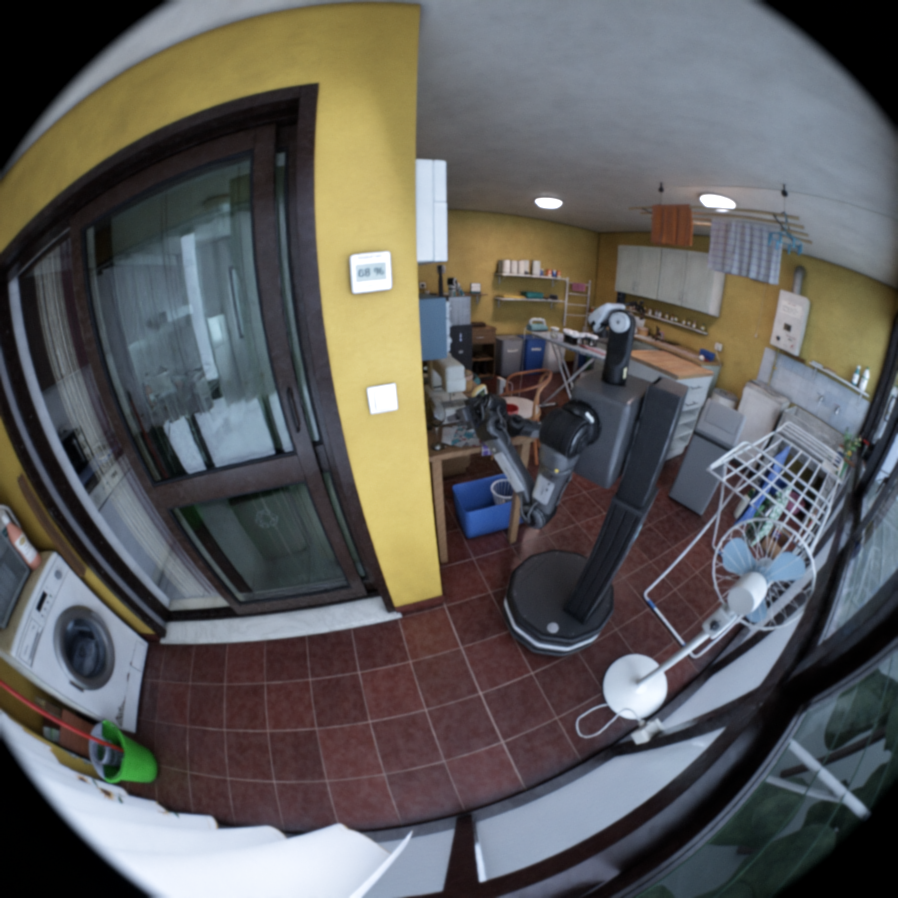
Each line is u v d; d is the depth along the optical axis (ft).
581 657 3.918
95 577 2.141
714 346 9.089
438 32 1.007
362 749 2.689
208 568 3.402
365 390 2.663
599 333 10.798
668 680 3.262
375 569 3.911
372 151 1.546
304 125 1.199
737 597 1.755
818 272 3.912
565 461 2.266
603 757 2.400
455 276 12.234
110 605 2.448
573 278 13.966
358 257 1.981
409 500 3.499
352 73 1.006
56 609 1.164
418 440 3.132
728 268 4.096
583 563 4.563
